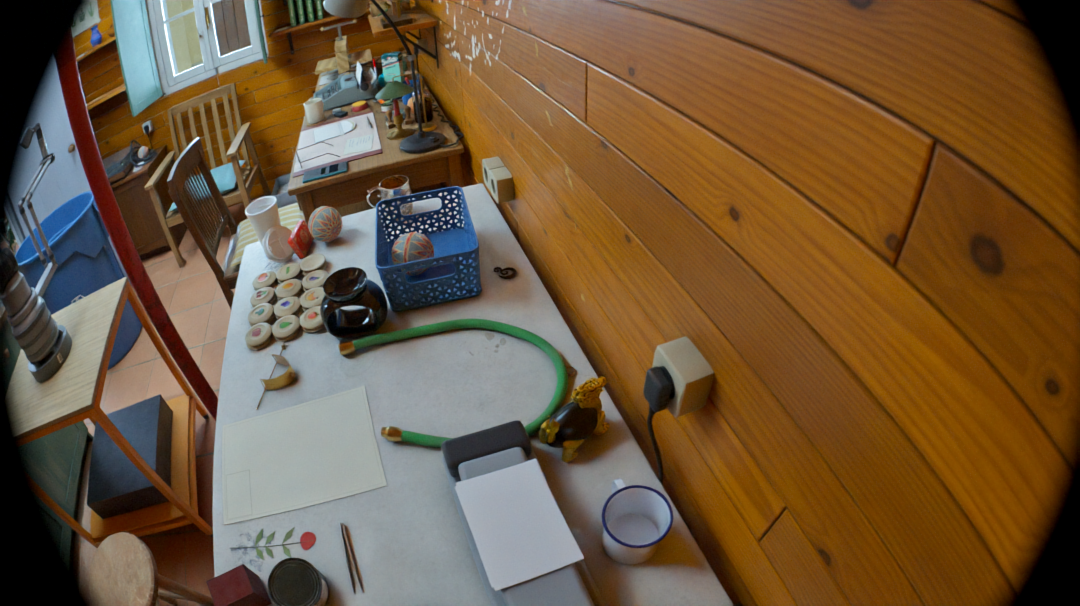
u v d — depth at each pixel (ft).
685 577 1.881
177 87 7.543
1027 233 0.535
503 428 2.269
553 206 3.003
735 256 1.466
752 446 1.585
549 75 2.494
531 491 1.999
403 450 2.422
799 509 1.366
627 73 1.756
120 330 5.937
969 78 0.564
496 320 3.147
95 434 3.954
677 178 1.657
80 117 1.847
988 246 0.633
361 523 2.092
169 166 8.331
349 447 2.418
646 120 1.737
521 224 3.831
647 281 2.085
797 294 1.230
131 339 6.223
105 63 6.187
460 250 3.686
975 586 0.656
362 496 2.205
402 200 3.643
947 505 0.782
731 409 1.675
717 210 1.490
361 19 8.503
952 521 0.762
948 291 0.753
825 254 1.094
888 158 0.827
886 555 0.982
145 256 8.276
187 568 3.716
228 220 5.931
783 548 1.473
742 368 1.562
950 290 0.747
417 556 1.982
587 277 2.759
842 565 1.166
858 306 1.020
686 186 1.619
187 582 3.586
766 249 1.313
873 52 0.762
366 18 8.532
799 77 0.996
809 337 1.217
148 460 3.838
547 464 2.367
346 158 4.971
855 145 0.906
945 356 0.782
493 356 2.917
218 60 7.683
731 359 1.615
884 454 0.991
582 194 2.520
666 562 1.946
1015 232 0.562
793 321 1.270
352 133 5.549
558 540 1.825
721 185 1.435
